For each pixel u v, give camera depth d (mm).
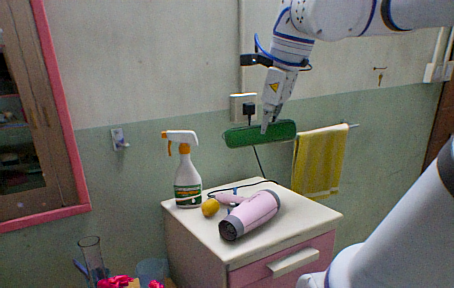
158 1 826
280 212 916
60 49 755
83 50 780
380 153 1568
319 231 868
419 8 521
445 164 306
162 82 905
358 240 1753
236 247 761
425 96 1591
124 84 855
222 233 783
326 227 878
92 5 757
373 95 1388
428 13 510
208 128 1033
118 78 842
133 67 852
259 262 787
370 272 450
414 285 398
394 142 1596
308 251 844
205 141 1044
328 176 1303
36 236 878
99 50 797
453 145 305
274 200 843
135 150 935
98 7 764
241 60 791
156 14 835
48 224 883
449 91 1848
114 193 949
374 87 1373
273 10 1002
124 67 840
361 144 1467
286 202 974
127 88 863
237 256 735
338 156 1294
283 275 852
